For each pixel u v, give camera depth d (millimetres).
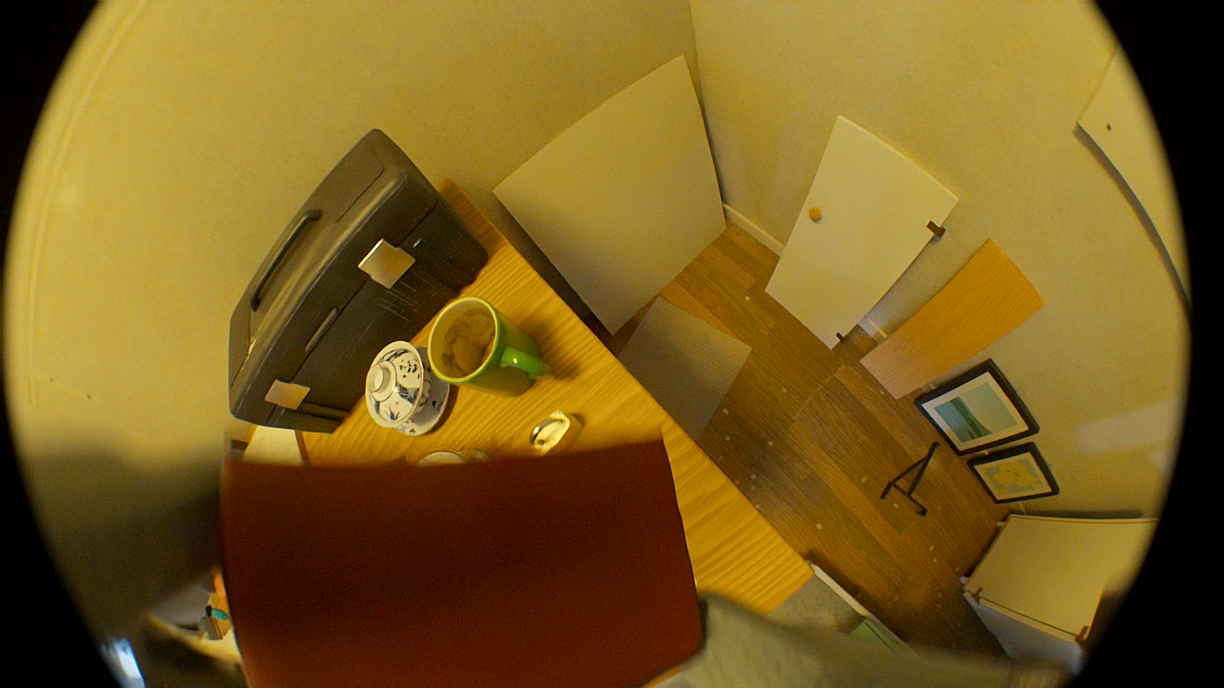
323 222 310
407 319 408
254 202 344
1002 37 128
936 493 683
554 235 812
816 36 417
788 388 963
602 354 357
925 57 273
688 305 1145
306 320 299
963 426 637
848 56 399
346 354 368
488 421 367
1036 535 317
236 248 358
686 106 778
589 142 708
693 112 802
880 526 723
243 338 304
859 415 864
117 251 168
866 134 488
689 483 291
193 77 158
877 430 828
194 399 398
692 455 299
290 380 321
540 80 543
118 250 169
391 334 405
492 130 563
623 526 53
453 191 526
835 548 750
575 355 365
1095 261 145
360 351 383
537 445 52
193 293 324
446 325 325
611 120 700
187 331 339
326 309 310
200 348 375
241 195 321
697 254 1190
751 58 585
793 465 883
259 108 267
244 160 295
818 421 901
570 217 806
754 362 1021
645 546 54
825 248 765
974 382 555
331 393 386
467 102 492
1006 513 525
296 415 353
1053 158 161
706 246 1193
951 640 431
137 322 240
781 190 870
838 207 659
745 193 1027
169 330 305
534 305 400
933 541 629
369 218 288
